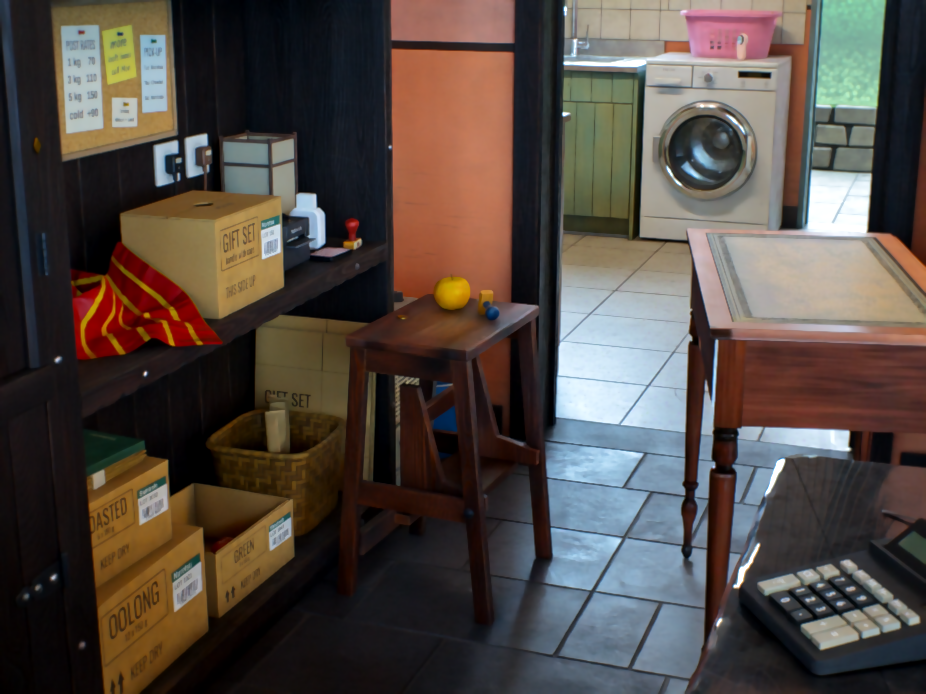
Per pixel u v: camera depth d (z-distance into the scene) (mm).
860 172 8556
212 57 2930
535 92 3557
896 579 1229
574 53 6829
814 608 1190
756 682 1116
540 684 2547
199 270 2397
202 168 2897
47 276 1902
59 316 1937
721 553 2236
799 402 2158
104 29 2531
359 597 2892
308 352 3175
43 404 1922
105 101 2557
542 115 3585
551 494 3445
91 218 2570
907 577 1226
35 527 1931
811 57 6564
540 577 2987
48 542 1963
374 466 3222
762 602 1222
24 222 1821
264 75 3054
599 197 6490
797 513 1455
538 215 3660
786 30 6562
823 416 2160
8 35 1753
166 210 2449
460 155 3690
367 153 3019
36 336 1866
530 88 3559
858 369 2133
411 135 3723
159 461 2378
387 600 2878
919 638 1138
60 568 1991
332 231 3098
